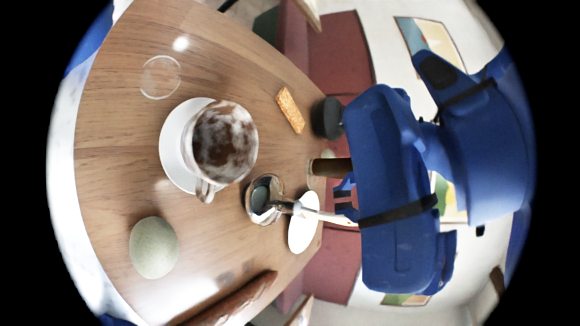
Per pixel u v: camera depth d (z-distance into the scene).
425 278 0.052
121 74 0.053
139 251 0.062
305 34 0.995
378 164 0.112
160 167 0.122
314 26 0.502
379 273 0.090
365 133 0.127
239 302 0.183
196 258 0.155
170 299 0.097
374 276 0.093
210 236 0.181
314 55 1.024
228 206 0.213
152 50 0.077
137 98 0.083
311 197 0.455
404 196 0.089
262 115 0.267
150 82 0.092
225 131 0.176
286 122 0.336
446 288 0.470
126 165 0.083
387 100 0.094
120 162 0.076
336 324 0.839
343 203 0.161
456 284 0.399
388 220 0.089
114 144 0.068
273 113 0.294
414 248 0.069
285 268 0.370
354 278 1.000
